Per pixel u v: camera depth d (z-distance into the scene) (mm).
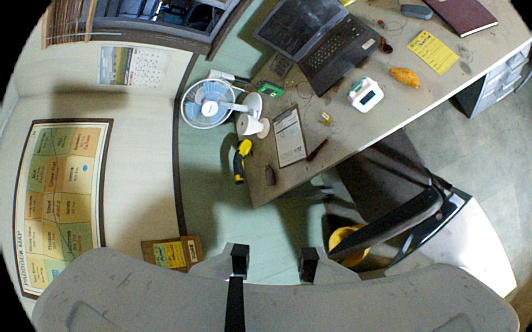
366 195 803
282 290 60
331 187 1462
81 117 487
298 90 729
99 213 465
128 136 671
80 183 434
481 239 255
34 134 228
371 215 780
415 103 395
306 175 703
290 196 1092
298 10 495
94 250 52
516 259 297
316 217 1301
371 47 454
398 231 368
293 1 461
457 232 320
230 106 828
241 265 96
